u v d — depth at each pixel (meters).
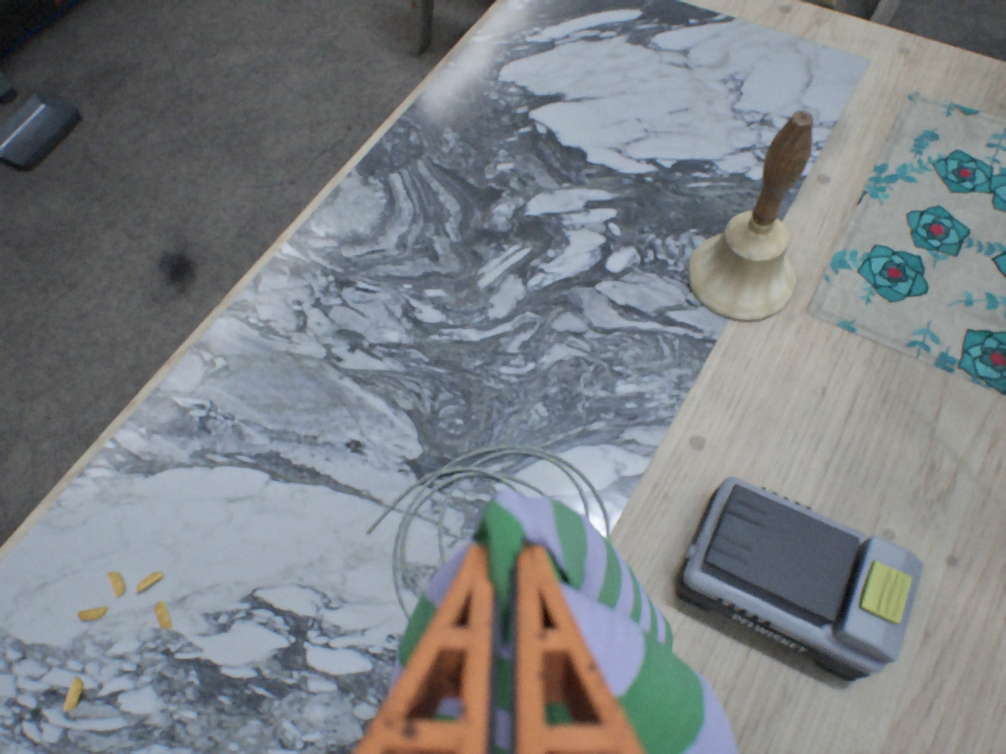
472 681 0.089
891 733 0.395
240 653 0.444
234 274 1.729
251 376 0.539
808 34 0.666
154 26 2.228
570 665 0.093
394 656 0.436
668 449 0.485
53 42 2.237
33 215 1.883
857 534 0.404
